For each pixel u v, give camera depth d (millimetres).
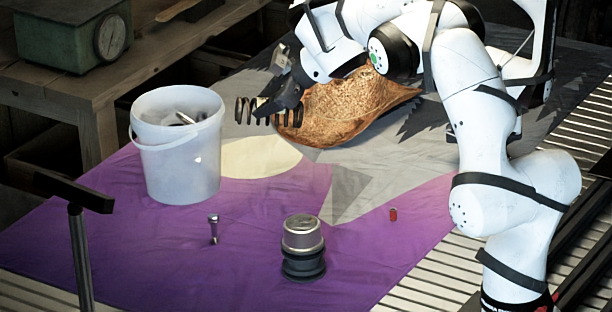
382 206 3598
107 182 3744
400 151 3808
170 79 5124
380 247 3454
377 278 3353
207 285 3358
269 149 3845
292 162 3786
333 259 3422
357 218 3559
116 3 4202
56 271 3429
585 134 3847
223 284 3359
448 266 3381
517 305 2924
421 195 3632
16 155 4573
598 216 3524
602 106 3968
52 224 3594
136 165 3806
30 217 3624
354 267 3392
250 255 3450
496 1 6623
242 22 5387
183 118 3705
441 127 3901
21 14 4227
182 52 4382
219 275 3389
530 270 2898
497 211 2800
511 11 6533
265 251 3461
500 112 2847
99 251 3490
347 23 3140
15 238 3550
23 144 4623
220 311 3275
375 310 3256
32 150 4650
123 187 3721
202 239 3513
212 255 3456
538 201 2834
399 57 2914
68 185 2813
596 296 3271
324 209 3598
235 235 3521
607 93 4016
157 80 5069
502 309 2934
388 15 3011
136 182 3738
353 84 3879
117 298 3332
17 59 4333
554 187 2852
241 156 3821
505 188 2807
